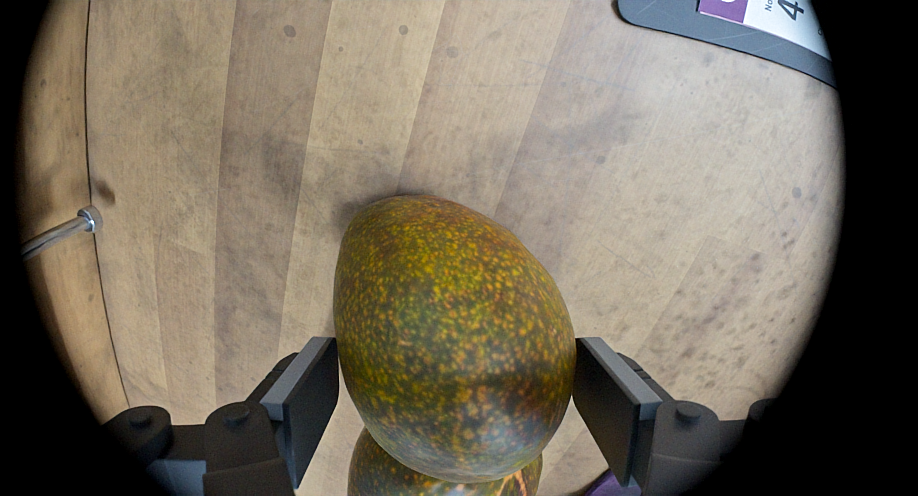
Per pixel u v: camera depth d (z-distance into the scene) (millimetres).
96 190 185
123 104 164
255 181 162
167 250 186
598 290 149
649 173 131
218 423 61
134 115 165
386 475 109
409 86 138
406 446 81
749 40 109
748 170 124
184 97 157
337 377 106
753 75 115
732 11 107
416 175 148
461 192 147
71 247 178
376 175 151
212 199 170
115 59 158
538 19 123
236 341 196
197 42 148
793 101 114
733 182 126
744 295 138
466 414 75
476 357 78
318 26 137
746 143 122
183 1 143
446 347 79
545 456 183
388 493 105
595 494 181
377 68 138
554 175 138
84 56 158
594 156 133
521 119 134
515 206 144
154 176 173
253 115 153
